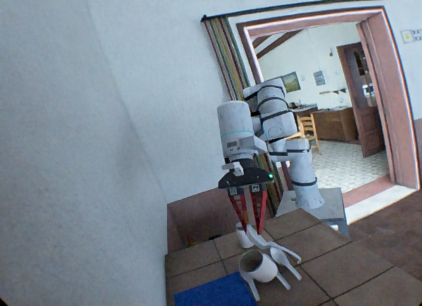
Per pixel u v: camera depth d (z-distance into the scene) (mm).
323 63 4722
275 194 1812
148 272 663
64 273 301
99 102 919
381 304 460
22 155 320
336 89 4478
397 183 2453
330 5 1750
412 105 2054
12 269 213
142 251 700
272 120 702
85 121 668
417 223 1734
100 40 1472
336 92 4645
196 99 1653
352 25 3627
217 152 1738
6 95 324
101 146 731
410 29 1946
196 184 1741
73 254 346
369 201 2316
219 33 1562
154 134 1630
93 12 1434
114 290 417
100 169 640
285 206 1318
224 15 1527
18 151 314
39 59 484
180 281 764
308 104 5791
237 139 628
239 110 662
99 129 781
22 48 415
